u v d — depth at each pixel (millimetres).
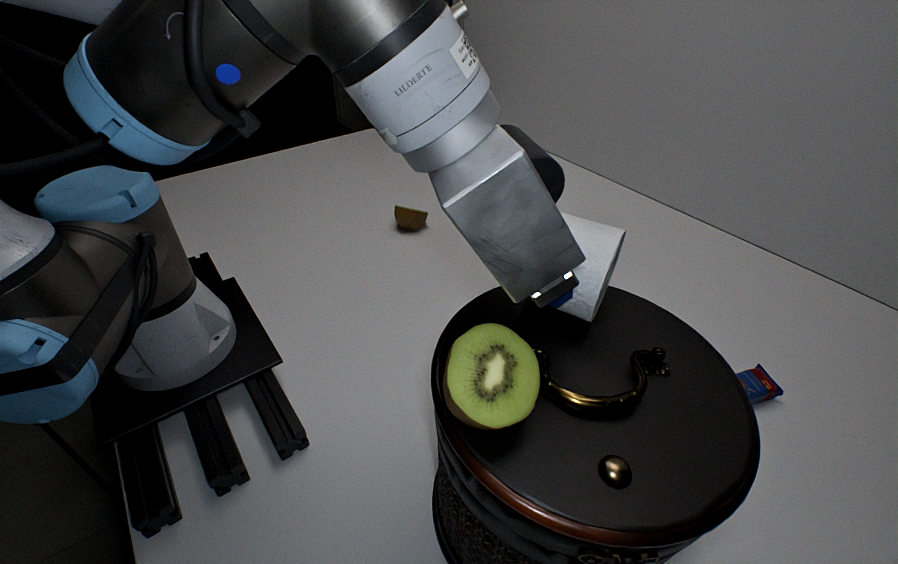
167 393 446
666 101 764
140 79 181
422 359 533
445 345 294
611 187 889
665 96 762
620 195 863
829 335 570
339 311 597
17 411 283
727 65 670
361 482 414
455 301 615
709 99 708
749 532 381
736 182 721
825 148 611
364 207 815
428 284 643
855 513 393
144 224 374
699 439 241
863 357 541
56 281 275
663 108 773
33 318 265
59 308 277
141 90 183
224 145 231
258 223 768
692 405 258
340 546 370
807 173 638
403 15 179
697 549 371
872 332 575
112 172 385
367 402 484
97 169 390
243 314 538
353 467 425
